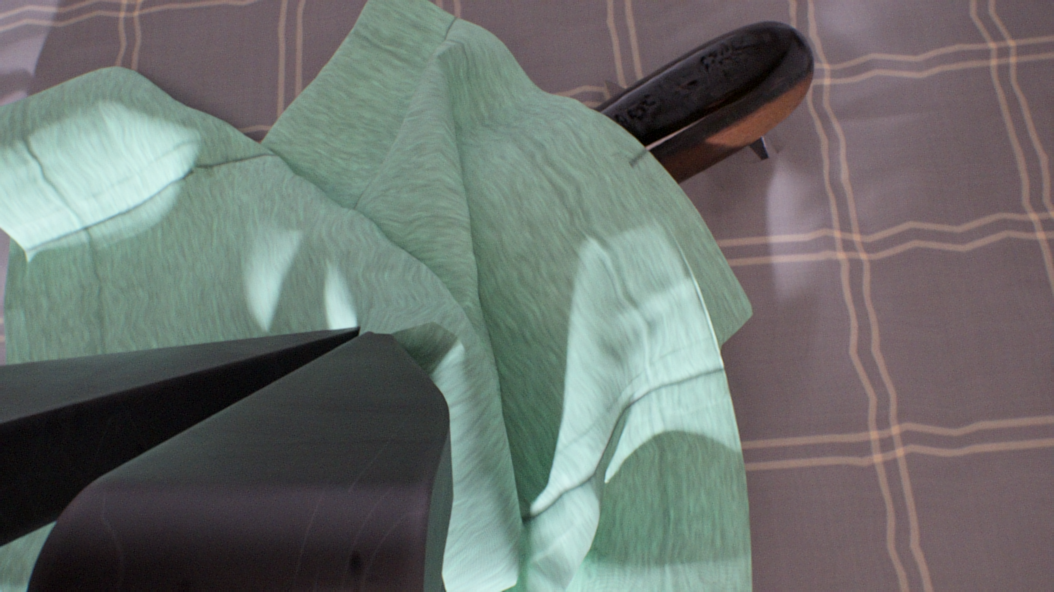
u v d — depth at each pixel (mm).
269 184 136
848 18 163
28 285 147
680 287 124
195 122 147
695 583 122
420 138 122
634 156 127
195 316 135
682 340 127
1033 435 135
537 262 116
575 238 117
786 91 132
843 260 147
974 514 132
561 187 119
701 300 127
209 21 176
